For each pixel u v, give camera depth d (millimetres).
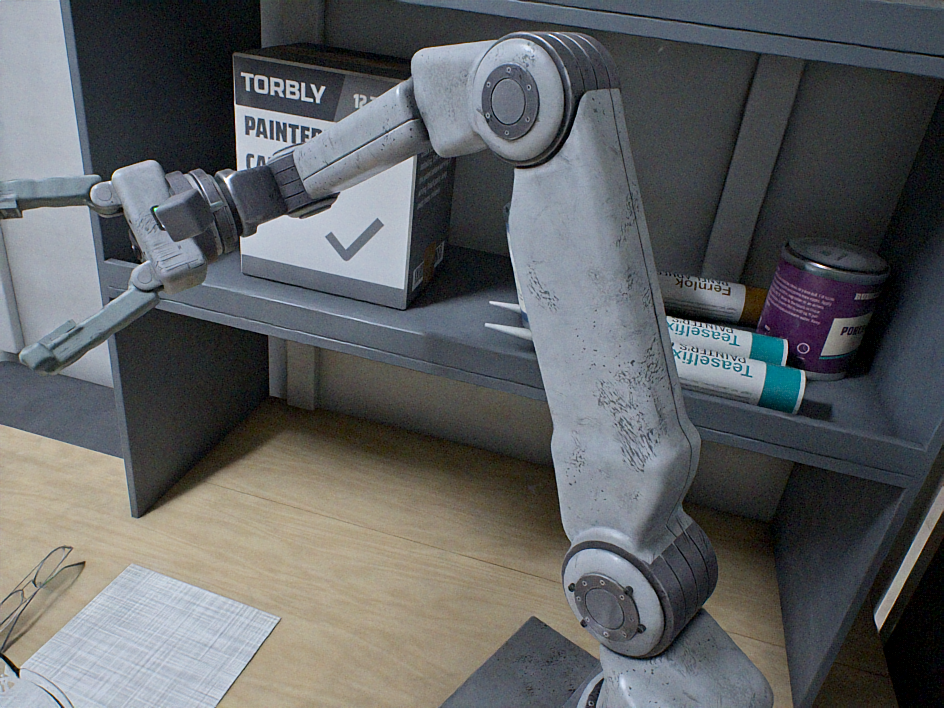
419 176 795
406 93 455
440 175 871
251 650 825
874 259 803
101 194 522
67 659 790
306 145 528
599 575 444
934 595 905
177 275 522
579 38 404
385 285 846
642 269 412
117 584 884
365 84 751
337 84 759
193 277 537
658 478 414
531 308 441
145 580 894
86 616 840
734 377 723
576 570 460
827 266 773
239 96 794
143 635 826
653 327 417
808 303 788
